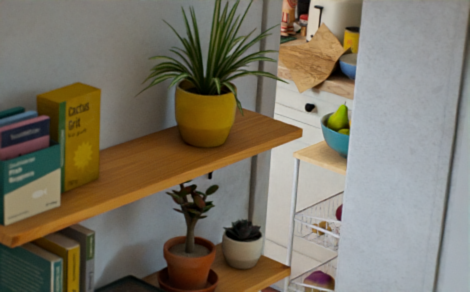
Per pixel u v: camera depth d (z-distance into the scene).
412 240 3.376
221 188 2.413
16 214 1.820
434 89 3.214
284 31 4.760
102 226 2.174
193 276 2.215
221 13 2.264
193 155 2.115
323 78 4.316
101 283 2.214
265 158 2.476
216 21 2.142
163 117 2.219
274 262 2.390
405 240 3.391
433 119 3.238
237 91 2.367
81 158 1.946
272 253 4.695
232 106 2.131
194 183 2.343
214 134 2.132
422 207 3.328
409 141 3.305
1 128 1.784
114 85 2.097
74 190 1.945
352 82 4.306
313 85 4.301
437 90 3.209
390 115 3.325
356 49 4.533
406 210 3.365
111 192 1.947
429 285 3.359
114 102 2.109
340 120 3.806
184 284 2.223
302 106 4.438
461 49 3.120
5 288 1.984
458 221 3.208
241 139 2.202
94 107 1.941
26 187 1.820
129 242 2.243
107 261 2.210
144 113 2.177
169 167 2.058
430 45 3.191
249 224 2.359
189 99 2.108
